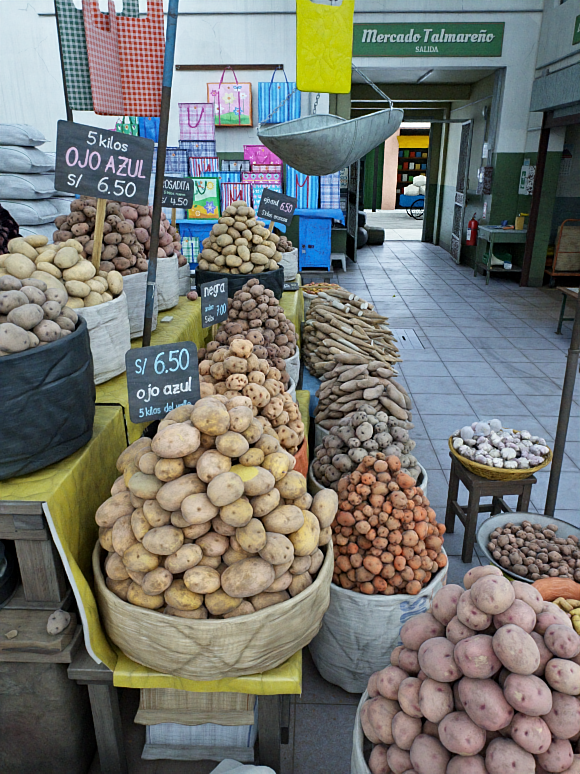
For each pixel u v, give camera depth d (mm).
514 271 8976
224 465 1370
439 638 1176
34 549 1454
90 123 8680
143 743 1790
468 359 5303
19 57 8403
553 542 2067
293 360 3088
